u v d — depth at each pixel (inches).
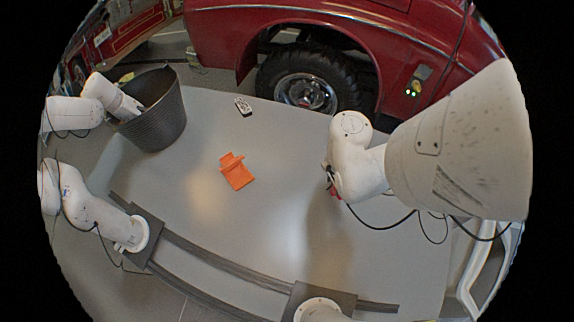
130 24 64.33
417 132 4.19
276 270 19.34
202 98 33.72
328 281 18.70
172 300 36.77
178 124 26.83
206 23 35.99
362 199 10.67
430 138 3.56
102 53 63.18
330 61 40.11
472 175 2.32
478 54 20.70
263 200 23.69
